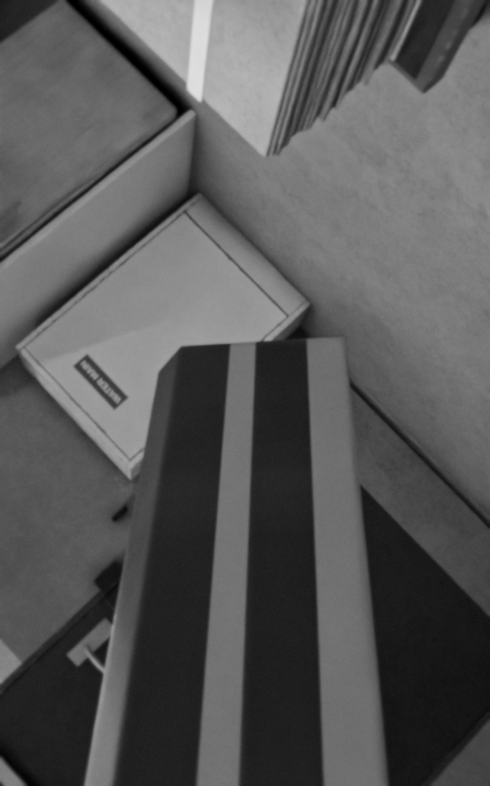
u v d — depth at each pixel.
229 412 0.066
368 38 1.063
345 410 0.065
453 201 1.655
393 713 2.475
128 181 2.224
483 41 1.305
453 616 2.557
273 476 0.060
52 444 2.549
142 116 2.153
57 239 2.170
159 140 2.187
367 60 1.132
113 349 2.424
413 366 2.295
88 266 2.478
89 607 2.455
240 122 1.118
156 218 2.595
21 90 2.136
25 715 2.370
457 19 1.068
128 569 0.057
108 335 2.431
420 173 1.672
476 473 2.468
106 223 2.332
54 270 2.311
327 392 0.067
